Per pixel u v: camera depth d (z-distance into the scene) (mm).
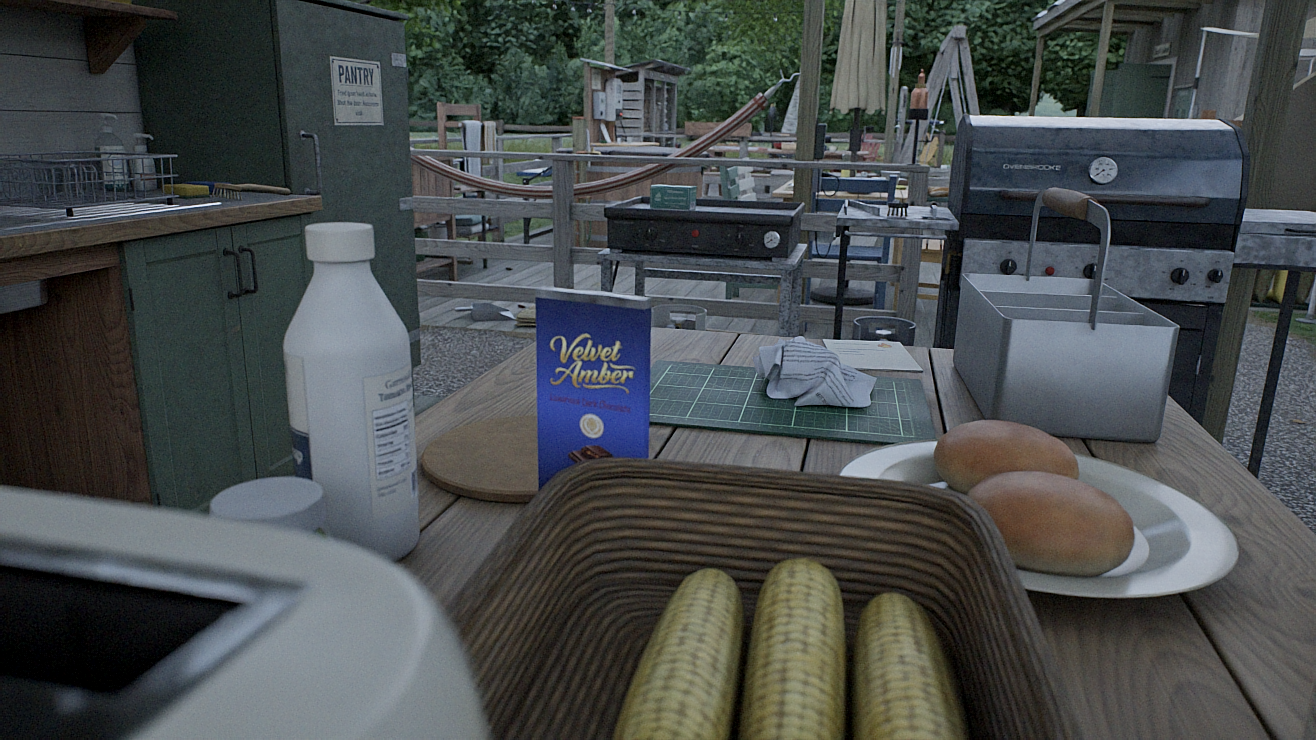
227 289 2307
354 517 553
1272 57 2700
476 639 390
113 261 1979
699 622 426
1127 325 801
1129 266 2317
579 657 470
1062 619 529
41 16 2425
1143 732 432
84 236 1850
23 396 2147
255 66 2642
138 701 138
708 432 832
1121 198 2256
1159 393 812
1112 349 809
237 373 2370
